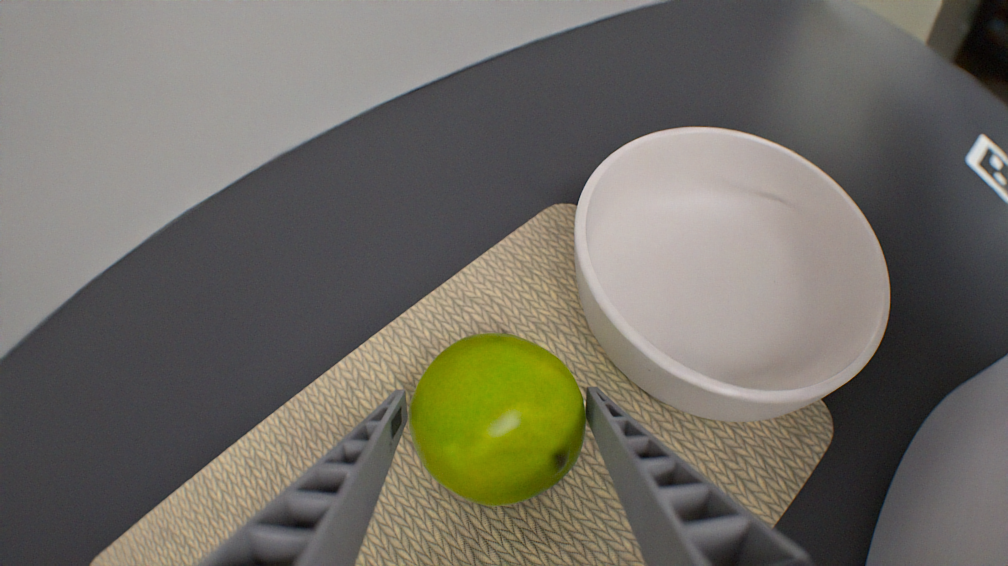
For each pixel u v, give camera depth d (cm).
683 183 25.1
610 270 23.5
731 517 8.0
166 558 17.2
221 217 30.8
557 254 25.7
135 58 21.4
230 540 7.0
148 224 30.0
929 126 31.3
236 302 26.2
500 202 28.6
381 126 34.4
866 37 41.0
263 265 27.6
